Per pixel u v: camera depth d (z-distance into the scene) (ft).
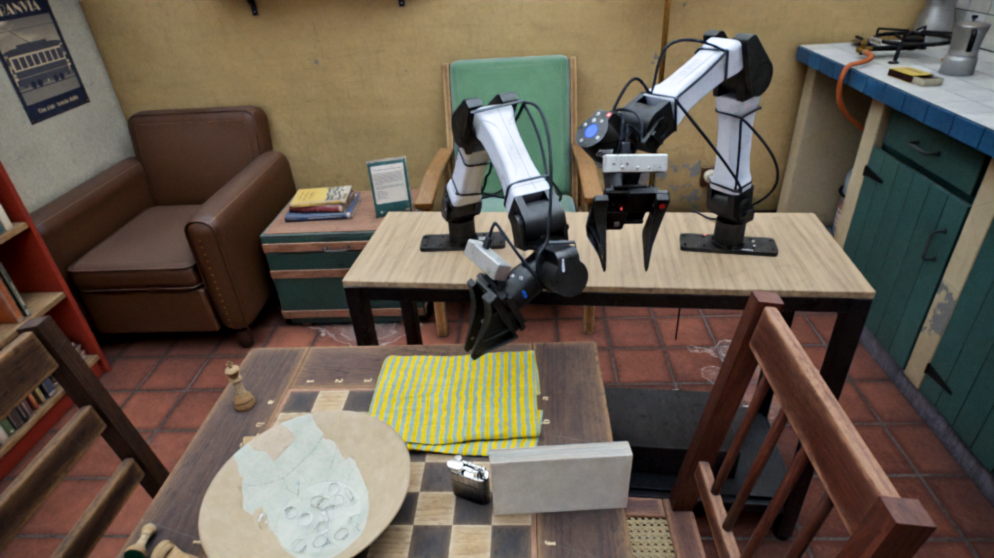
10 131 6.995
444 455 2.787
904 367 6.142
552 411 2.995
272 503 2.534
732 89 3.421
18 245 6.440
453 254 4.283
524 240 2.866
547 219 2.847
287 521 2.487
